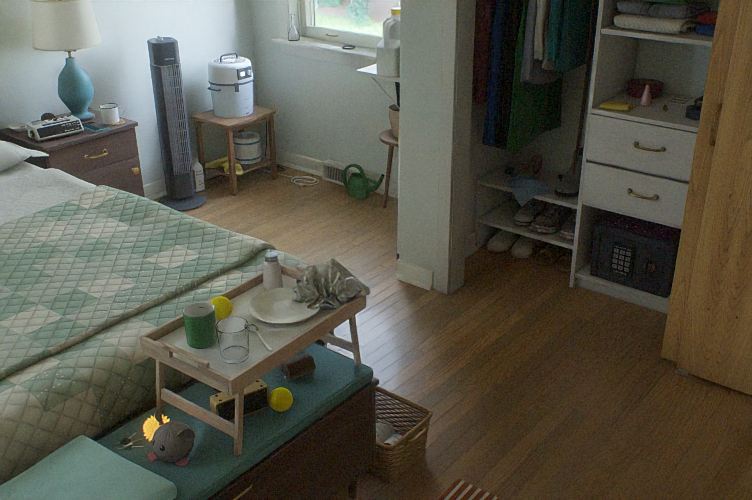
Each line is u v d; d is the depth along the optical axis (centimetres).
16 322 239.7
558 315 357.8
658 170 333.0
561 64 336.6
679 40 312.4
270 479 215.4
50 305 248.4
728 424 289.9
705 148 286.6
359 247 420.9
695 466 270.6
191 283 258.3
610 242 362.5
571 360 326.5
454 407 299.9
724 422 290.9
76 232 295.3
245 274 265.9
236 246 280.3
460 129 345.2
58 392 209.9
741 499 256.9
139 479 192.2
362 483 264.7
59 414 208.7
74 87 399.3
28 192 334.6
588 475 267.1
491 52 352.8
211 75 468.9
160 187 485.4
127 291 255.1
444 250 366.7
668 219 337.5
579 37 347.1
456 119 340.8
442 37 329.1
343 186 497.1
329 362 242.6
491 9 355.1
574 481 264.7
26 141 382.1
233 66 464.3
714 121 277.3
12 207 321.1
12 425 200.4
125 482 191.3
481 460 273.9
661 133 327.0
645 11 318.6
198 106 493.2
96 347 226.3
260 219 454.0
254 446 208.9
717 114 280.2
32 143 379.3
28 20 398.9
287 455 218.4
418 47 340.1
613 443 281.2
